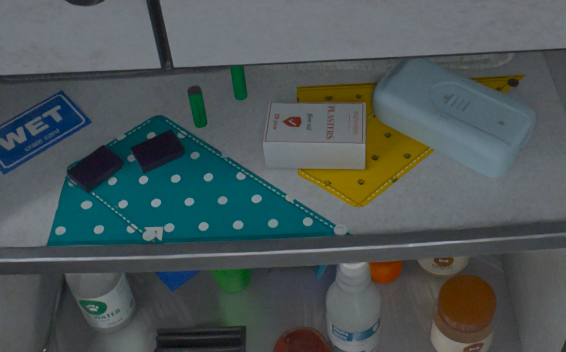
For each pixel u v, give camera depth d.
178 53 0.477
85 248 0.634
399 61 0.828
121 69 0.483
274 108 0.739
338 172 0.721
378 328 0.933
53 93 0.814
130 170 0.727
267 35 0.471
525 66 0.833
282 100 0.800
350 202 0.693
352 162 0.716
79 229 0.672
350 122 0.722
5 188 0.710
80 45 0.468
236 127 0.770
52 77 0.823
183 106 0.795
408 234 0.641
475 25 0.474
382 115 0.758
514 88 0.806
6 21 0.453
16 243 0.661
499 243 0.638
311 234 0.666
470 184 0.706
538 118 0.771
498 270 1.074
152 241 0.662
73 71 0.482
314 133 0.711
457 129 0.711
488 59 0.831
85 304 0.955
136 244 0.659
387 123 0.760
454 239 0.636
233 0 0.452
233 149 0.747
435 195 0.698
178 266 0.636
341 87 0.812
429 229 0.668
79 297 0.947
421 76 0.767
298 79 0.825
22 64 0.476
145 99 0.804
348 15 0.464
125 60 0.478
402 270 1.079
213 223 0.677
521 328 0.982
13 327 0.880
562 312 0.803
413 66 0.778
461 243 0.635
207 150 0.746
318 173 0.721
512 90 0.804
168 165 0.731
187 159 0.737
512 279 1.026
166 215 0.684
